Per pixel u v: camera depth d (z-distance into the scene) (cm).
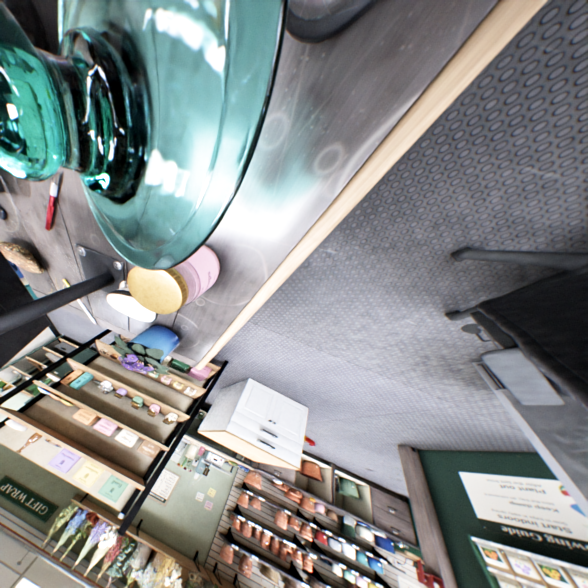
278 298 115.2
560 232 58.7
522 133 49.6
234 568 233.6
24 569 167.7
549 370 29.5
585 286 36.0
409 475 165.5
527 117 47.8
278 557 243.0
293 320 123.2
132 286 25.3
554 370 28.9
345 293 97.6
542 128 48.1
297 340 134.9
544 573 95.2
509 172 54.4
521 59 43.3
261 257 26.3
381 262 81.9
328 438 239.1
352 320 107.2
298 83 14.9
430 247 72.5
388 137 15.2
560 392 52.4
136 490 136.0
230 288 32.3
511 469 130.2
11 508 231.5
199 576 183.8
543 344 32.6
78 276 48.0
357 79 13.8
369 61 13.1
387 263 81.4
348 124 15.4
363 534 266.2
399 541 255.5
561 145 48.8
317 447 277.5
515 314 39.9
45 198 33.3
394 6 11.6
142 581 175.9
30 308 30.5
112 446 153.7
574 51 40.9
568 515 105.4
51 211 34.1
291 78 14.8
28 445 143.4
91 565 176.8
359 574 233.1
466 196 60.4
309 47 13.6
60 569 171.9
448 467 155.3
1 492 237.9
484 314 45.7
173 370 214.5
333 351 129.6
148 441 135.7
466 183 58.6
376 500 276.1
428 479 160.4
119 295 34.1
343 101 14.7
